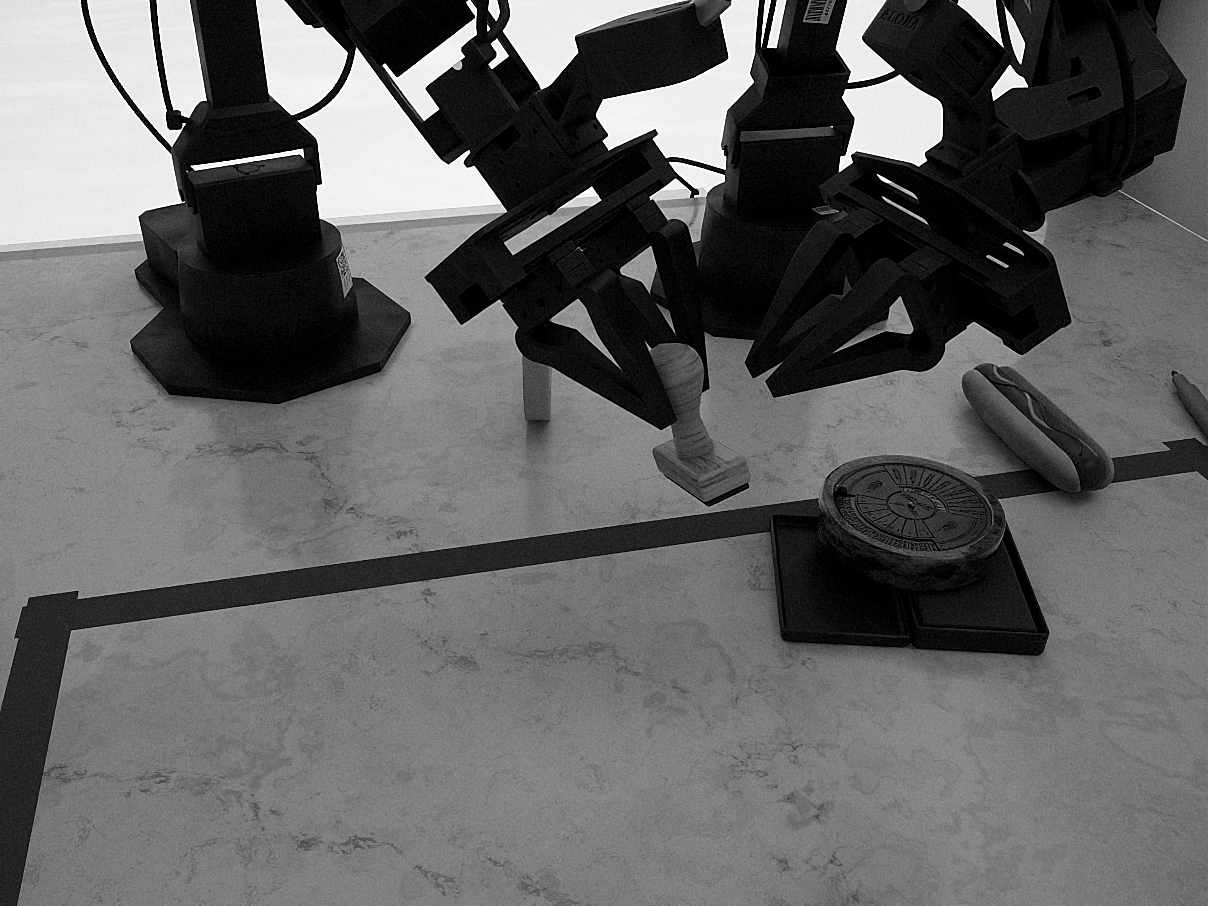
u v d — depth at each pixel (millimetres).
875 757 563
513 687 600
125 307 968
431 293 999
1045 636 617
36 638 626
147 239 994
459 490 750
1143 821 533
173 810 531
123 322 945
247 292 837
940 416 836
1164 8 1138
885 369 514
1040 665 619
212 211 834
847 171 577
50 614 643
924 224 553
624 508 735
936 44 452
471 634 634
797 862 512
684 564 688
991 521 667
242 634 631
